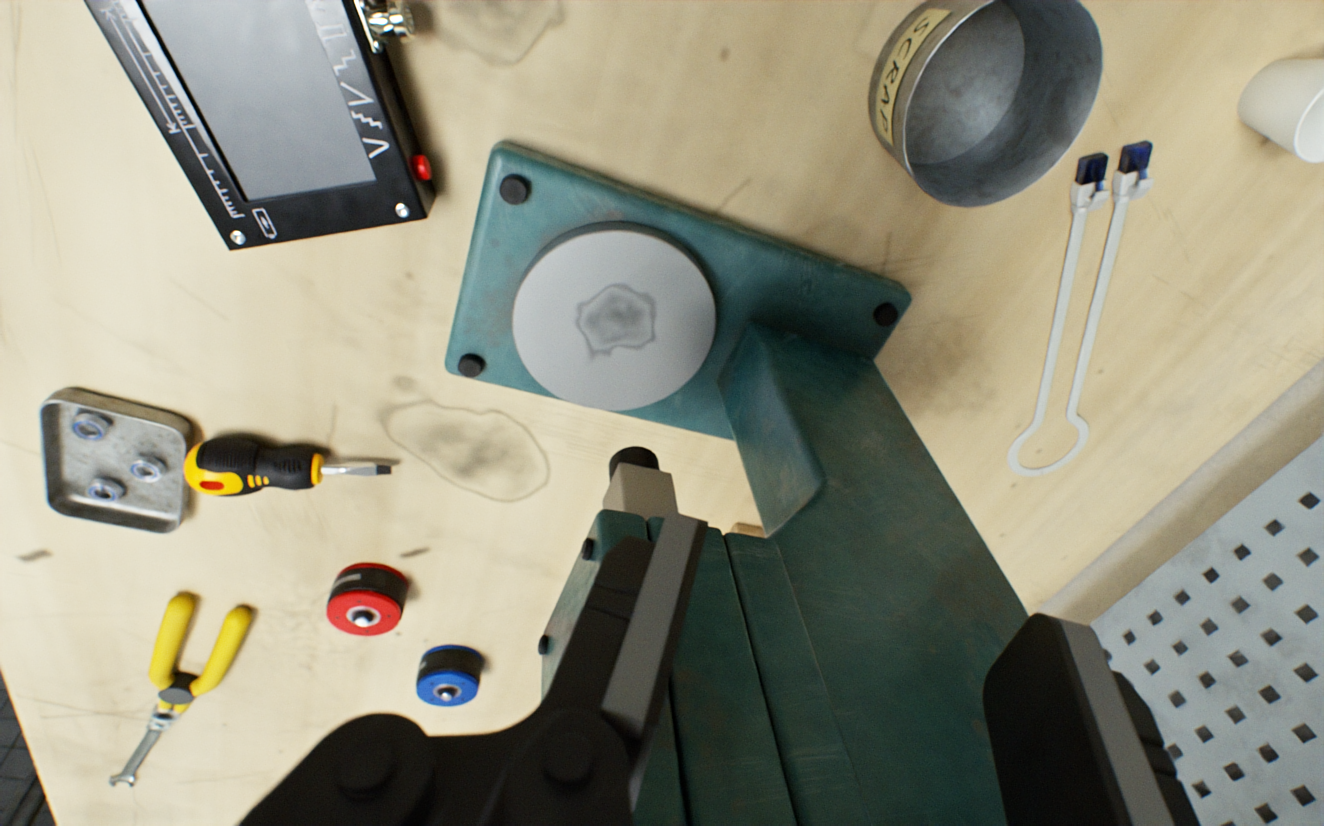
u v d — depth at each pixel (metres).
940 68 0.291
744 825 0.121
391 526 0.429
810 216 0.330
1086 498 0.502
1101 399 0.437
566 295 0.304
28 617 0.440
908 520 0.242
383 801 0.060
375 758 0.062
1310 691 0.392
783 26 0.276
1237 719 0.444
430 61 0.268
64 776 0.567
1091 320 0.390
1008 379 0.416
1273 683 0.409
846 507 0.233
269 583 0.448
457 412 0.379
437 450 0.394
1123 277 0.378
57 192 0.281
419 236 0.312
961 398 0.421
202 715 0.536
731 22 0.272
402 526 0.430
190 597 0.441
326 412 0.368
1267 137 0.334
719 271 0.319
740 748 0.133
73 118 0.265
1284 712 0.401
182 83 0.239
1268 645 0.415
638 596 0.085
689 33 0.273
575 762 0.064
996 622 0.214
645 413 0.369
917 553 0.227
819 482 0.242
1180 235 0.365
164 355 0.334
